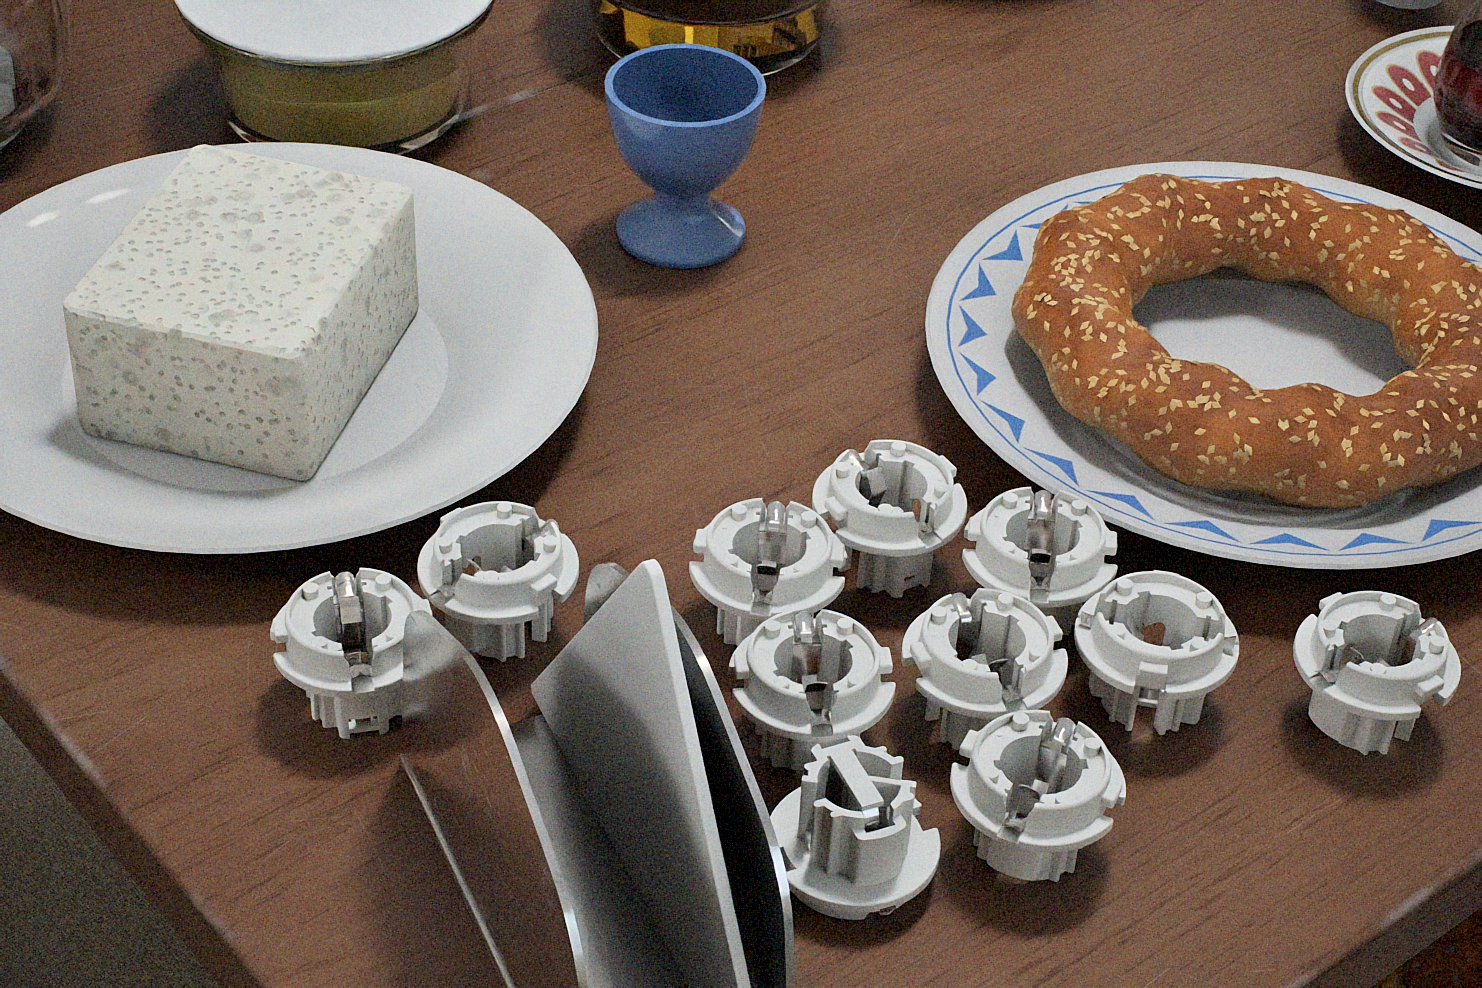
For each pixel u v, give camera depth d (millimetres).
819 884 598
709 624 682
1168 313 792
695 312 792
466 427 724
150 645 667
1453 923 639
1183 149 877
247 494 707
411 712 613
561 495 721
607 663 581
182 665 662
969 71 912
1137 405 707
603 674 586
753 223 831
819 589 660
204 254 719
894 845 593
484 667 665
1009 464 739
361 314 726
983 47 926
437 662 573
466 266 784
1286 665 678
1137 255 765
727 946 546
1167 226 772
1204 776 645
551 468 730
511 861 551
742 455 738
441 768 596
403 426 734
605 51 913
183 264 715
